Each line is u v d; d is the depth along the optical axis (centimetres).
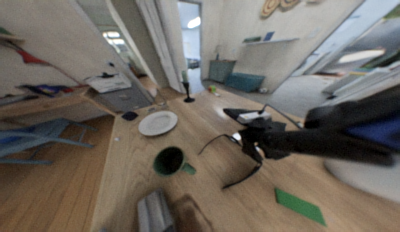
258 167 21.0
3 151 64.5
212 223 16.0
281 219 16.0
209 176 22.1
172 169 23.4
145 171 23.9
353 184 18.1
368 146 7.6
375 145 7.3
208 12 172.9
